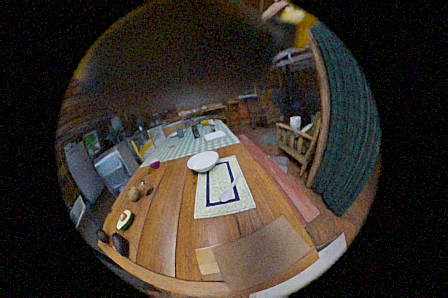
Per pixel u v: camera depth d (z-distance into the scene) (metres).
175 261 0.128
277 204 0.244
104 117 1.996
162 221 0.256
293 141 1.146
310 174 0.818
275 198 0.266
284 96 3.277
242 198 0.301
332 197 0.442
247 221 0.227
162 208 0.310
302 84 2.678
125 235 0.163
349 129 0.264
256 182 0.352
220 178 0.414
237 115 3.625
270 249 0.130
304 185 0.923
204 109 3.139
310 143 0.815
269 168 0.805
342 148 0.384
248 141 1.377
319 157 0.666
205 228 0.230
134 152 2.815
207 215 0.268
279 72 2.843
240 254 0.141
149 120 3.229
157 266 0.096
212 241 0.190
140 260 0.093
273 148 1.878
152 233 0.205
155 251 0.145
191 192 0.375
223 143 0.738
